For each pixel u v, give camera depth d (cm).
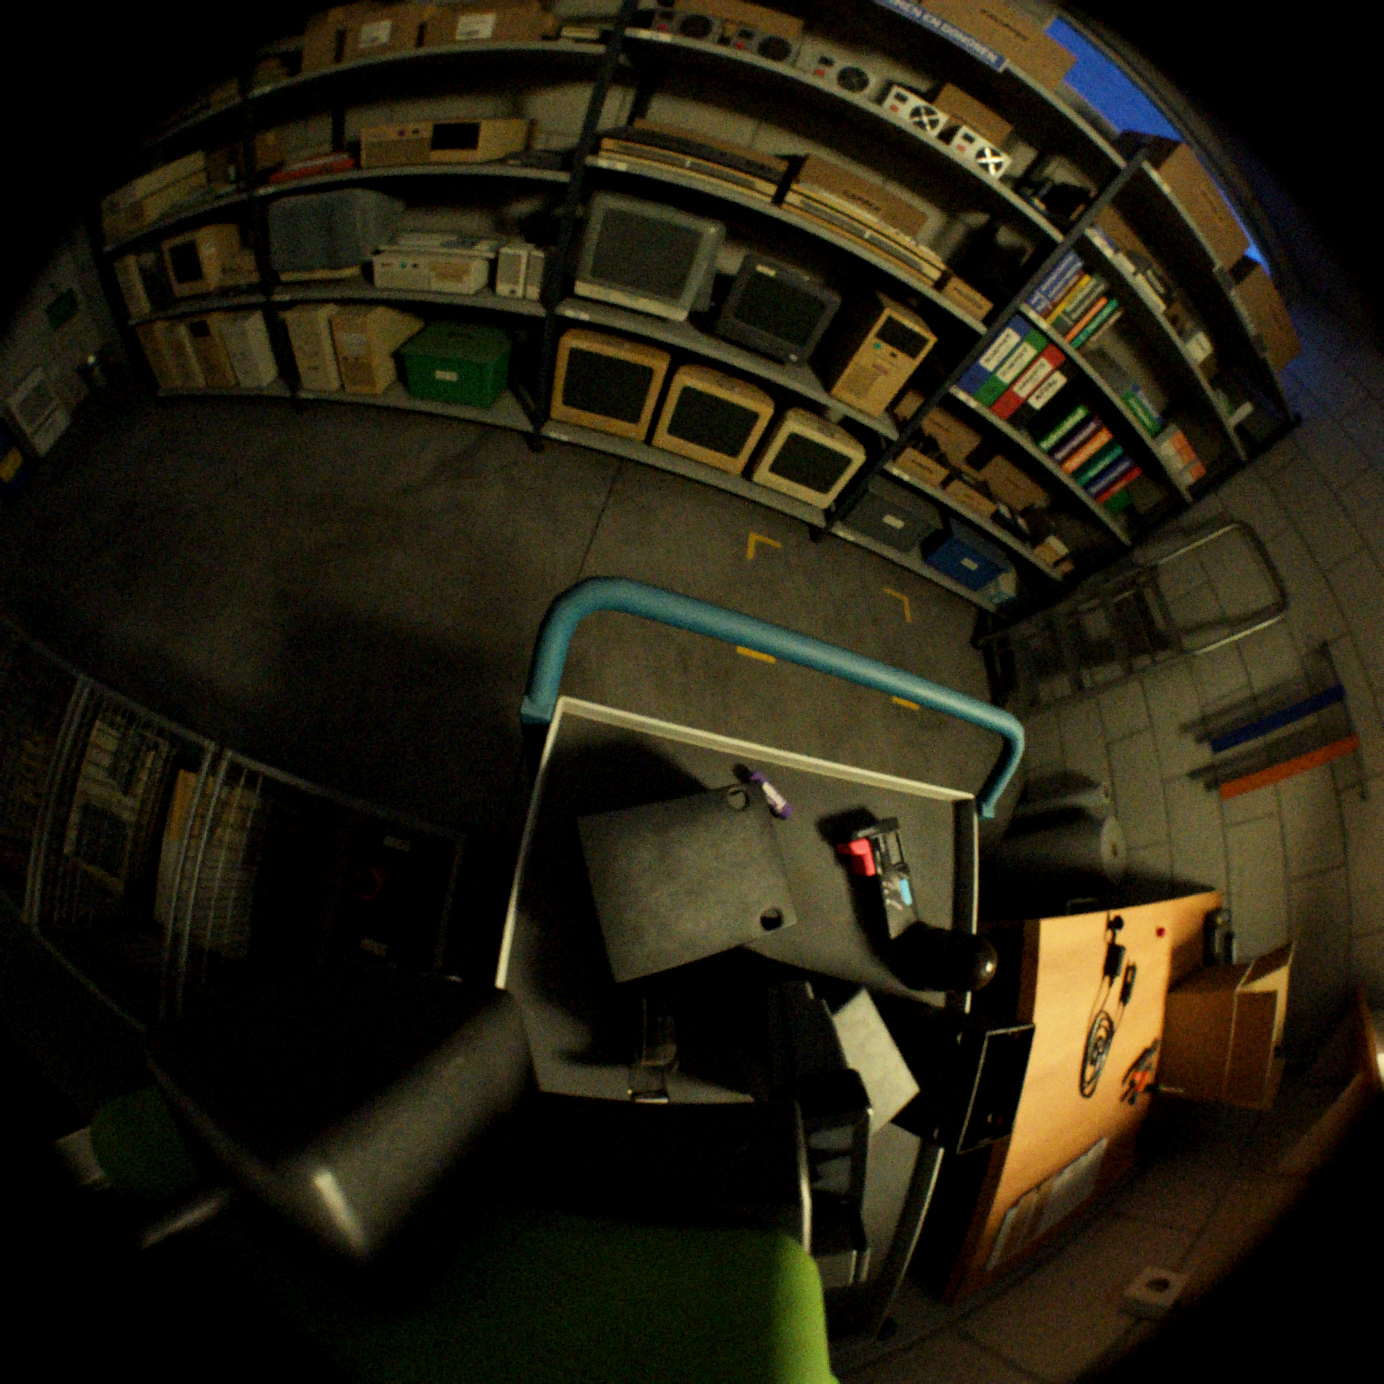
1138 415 88.9
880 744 155.7
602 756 35.7
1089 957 44.4
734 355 114.7
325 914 77.9
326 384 118.4
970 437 146.9
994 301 87.9
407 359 116.5
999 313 80.4
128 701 38.5
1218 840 82.6
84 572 69.2
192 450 103.0
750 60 33.3
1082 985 42.3
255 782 81.3
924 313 118.3
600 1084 26.0
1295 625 62.6
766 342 109.2
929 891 40.7
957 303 83.7
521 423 143.3
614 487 159.9
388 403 129.9
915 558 185.6
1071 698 142.4
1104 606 134.6
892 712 163.0
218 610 94.8
